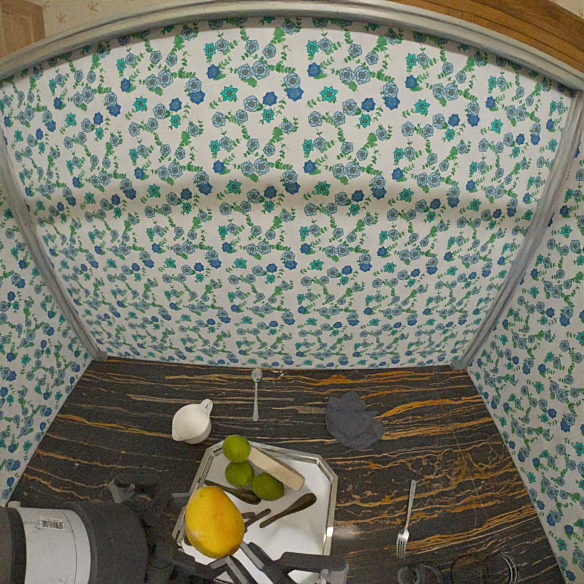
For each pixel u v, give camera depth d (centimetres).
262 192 45.9
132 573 10.4
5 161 36.0
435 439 56.6
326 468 47.7
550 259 44.7
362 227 50.1
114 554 10.1
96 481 43.0
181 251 52.9
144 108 35.6
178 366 74.8
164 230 49.9
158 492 21.0
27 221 45.0
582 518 26.1
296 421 62.1
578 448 32.2
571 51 41.2
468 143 39.1
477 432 56.9
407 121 37.8
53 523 9.0
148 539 14.7
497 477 45.9
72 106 33.3
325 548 34.5
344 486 48.3
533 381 47.7
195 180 44.1
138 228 49.3
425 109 36.3
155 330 67.3
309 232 50.8
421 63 31.7
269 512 41.0
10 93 29.0
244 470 45.3
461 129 37.7
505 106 34.1
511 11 38.8
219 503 21.7
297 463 52.0
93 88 32.1
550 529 31.8
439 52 30.2
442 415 62.4
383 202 46.9
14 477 36.4
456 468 49.6
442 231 50.1
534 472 41.2
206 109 36.7
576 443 33.0
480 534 36.1
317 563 15.3
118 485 17.7
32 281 49.6
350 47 31.0
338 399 64.8
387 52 31.1
